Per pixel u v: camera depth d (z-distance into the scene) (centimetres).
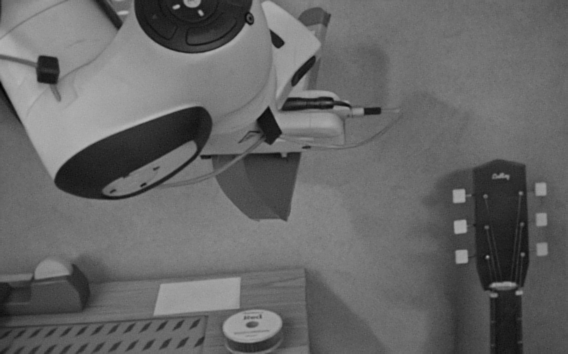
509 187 98.4
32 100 47.5
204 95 47.5
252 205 75.9
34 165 109.8
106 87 45.4
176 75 44.7
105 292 111.2
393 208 112.2
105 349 96.3
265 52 48.7
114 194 50.6
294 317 100.1
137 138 46.6
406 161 109.5
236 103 50.6
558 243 114.3
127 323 102.1
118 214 112.6
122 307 106.5
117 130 46.1
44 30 47.6
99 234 113.8
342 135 66.2
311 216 112.6
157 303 106.6
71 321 103.8
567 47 103.3
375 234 113.7
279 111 63.7
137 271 116.0
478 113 106.9
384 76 105.0
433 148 108.8
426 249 114.6
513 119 107.2
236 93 49.1
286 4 101.5
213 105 49.5
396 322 119.2
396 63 104.4
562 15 101.7
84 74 46.0
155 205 112.1
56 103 46.5
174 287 110.7
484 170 98.1
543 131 107.8
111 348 96.4
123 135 46.2
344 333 119.9
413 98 106.1
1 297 106.5
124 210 112.4
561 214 112.5
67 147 46.2
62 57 47.1
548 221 112.9
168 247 114.5
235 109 51.7
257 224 113.1
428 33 102.8
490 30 102.6
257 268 115.8
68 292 104.8
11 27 48.0
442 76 105.0
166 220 112.9
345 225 113.2
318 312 118.5
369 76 105.0
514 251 98.7
